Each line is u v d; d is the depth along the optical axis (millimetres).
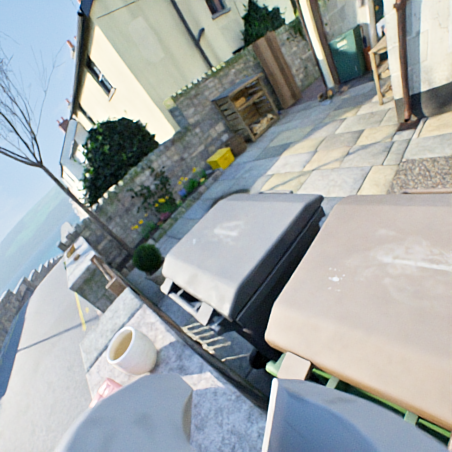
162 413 51
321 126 3688
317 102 4753
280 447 73
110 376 831
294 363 452
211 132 4928
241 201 968
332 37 6682
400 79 2161
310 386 83
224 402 529
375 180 2100
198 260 832
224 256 760
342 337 395
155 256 2706
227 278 677
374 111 3041
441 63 1893
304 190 2681
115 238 3921
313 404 63
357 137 2810
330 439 54
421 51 1913
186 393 67
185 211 4382
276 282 729
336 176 2507
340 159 2692
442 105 2098
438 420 265
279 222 722
